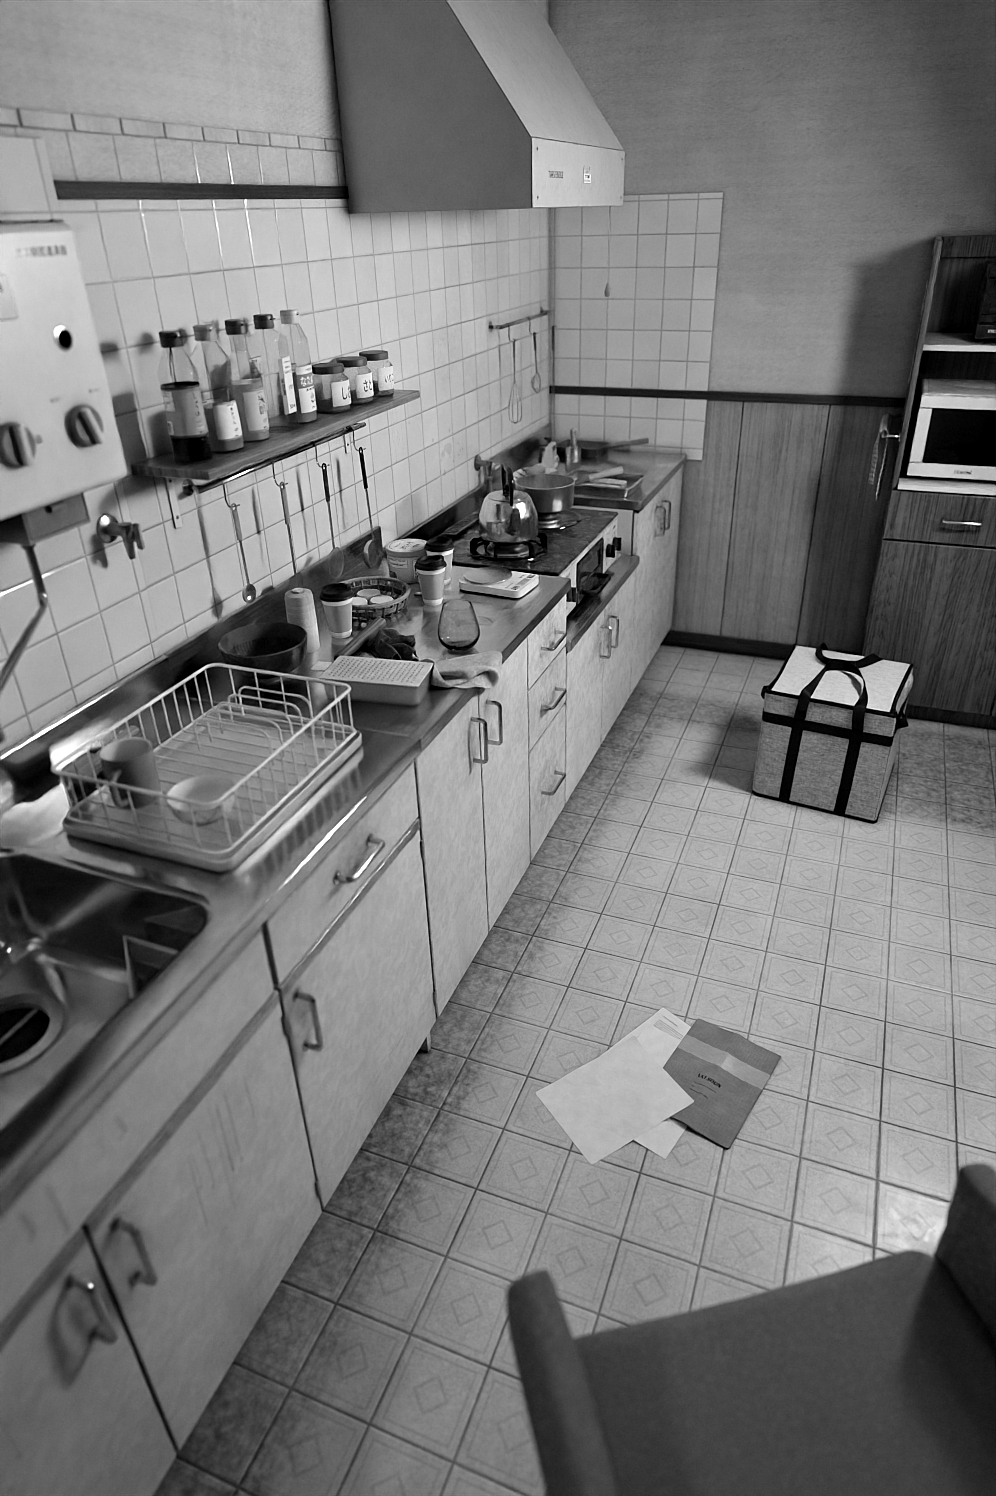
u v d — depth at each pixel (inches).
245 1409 60.73
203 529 77.82
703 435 145.28
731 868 108.77
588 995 91.84
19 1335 41.36
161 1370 52.28
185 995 47.91
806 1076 82.66
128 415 68.12
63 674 66.27
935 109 116.64
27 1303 41.44
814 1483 38.40
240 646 81.09
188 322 72.28
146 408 69.65
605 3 123.91
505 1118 79.66
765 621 156.06
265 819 60.82
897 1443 39.55
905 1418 40.36
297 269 83.97
